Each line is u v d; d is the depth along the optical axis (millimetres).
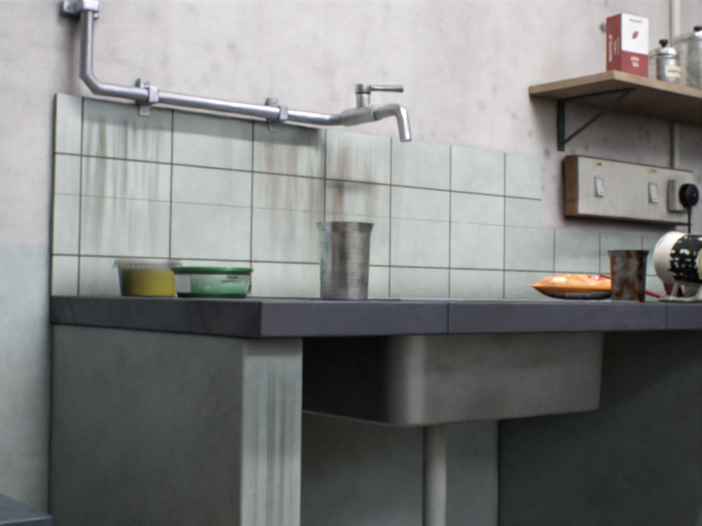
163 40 1678
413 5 2010
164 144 1663
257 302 1122
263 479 1163
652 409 1847
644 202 2367
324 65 1876
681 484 1796
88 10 1554
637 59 2141
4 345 1512
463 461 2071
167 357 1281
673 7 2516
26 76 1539
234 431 1159
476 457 2093
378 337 1392
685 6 2562
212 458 1193
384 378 1386
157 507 1289
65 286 1558
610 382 1919
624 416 1893
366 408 1414
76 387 1481
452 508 2051
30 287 1537
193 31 1713
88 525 1438
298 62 1841
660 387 1836
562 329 1414
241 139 1752
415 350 1376
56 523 1521
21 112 1533
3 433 1509
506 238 2140
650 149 2463
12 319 1520
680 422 1802
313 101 1860
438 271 2022
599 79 2060
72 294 1564
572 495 1979
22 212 1532
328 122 1825
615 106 2326
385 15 1966
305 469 1836
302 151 1828
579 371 1574
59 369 1529
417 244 1990
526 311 1371
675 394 1811
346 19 1909
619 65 2123
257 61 1788
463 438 2072
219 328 1180
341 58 1900
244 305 1142
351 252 1272
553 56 2257
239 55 1766
